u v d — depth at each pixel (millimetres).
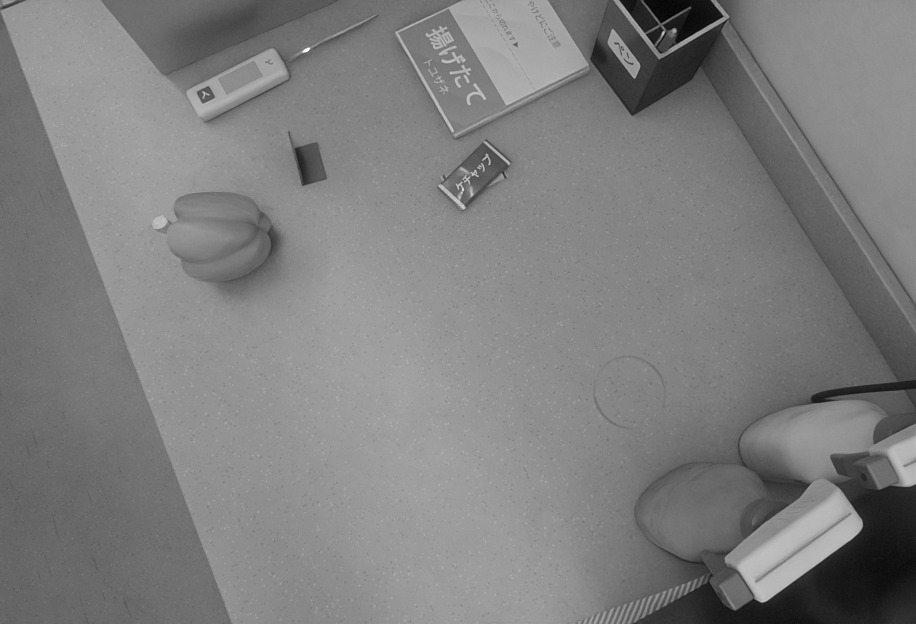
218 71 683
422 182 655
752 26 602
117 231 645
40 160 1501
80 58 686
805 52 556
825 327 623
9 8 699
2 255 1453
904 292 568
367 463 597
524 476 594
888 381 612
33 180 1491
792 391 610
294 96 676
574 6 698
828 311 626
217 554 580
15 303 1429
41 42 690
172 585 1304
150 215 649
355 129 668
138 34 618
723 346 619
